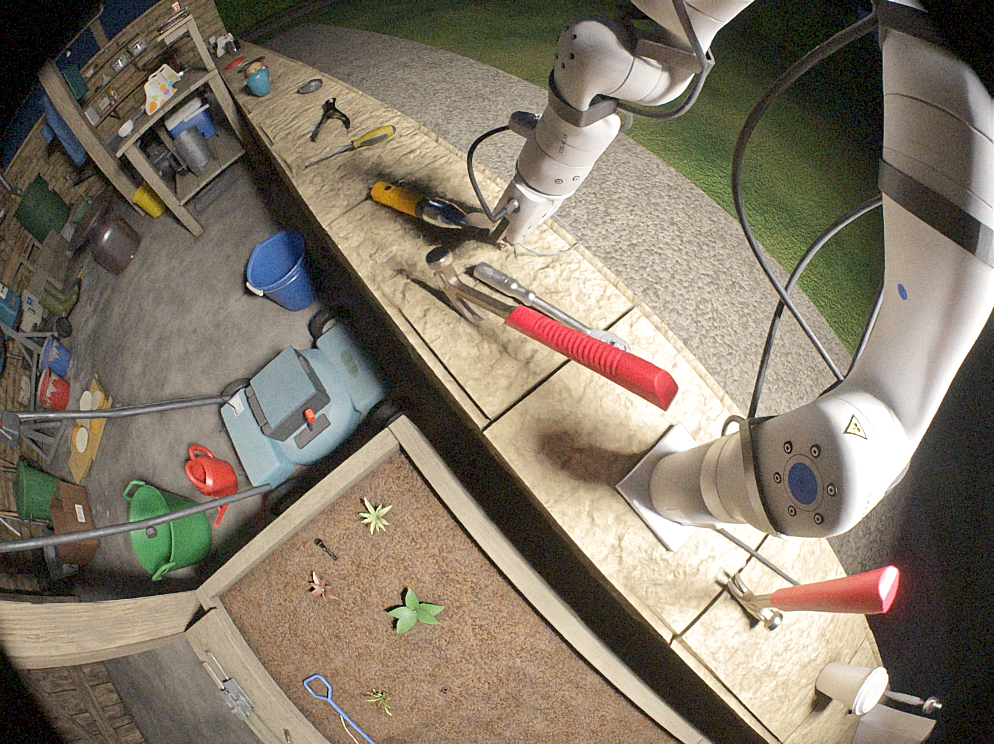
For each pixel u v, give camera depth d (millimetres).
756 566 422
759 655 374
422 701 556
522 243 576
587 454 477
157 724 578
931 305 83
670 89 193
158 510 882
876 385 155
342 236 585
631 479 453
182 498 908
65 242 1445
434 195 610
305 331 1192
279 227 1352
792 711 322
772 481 205
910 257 85
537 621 617
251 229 1361
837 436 146
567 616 586
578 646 567
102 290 1337
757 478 219
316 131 680
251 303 1233
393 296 546
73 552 741
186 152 1010
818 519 158
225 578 581
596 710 546
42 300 960
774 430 204
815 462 160
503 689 567
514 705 558
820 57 68
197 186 1160
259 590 613
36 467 839
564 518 453
